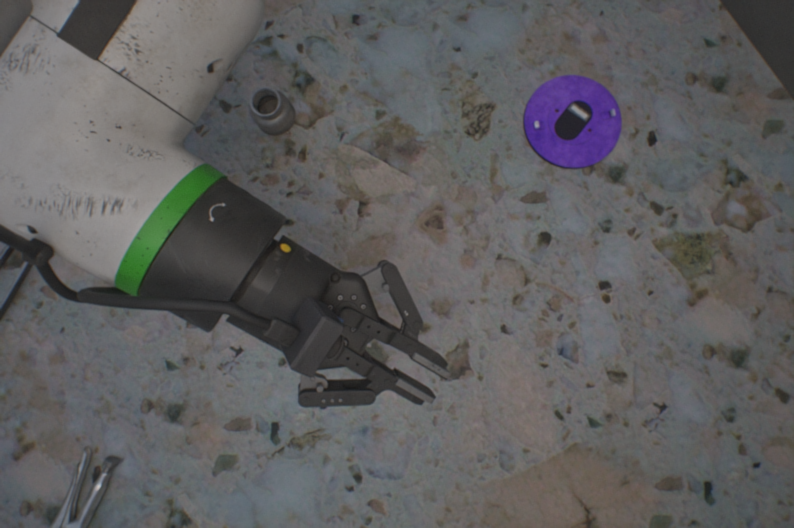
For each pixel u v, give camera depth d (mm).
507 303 570
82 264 270
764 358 558
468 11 613
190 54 267
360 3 616
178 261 264
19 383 567
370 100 601
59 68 239
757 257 572
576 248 576
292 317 294
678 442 549
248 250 276
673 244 575
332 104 601
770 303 565
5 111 237
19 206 247
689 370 558
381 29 612
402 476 549
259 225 287
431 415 556
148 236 257
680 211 579
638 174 585
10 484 554
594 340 563
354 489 548
